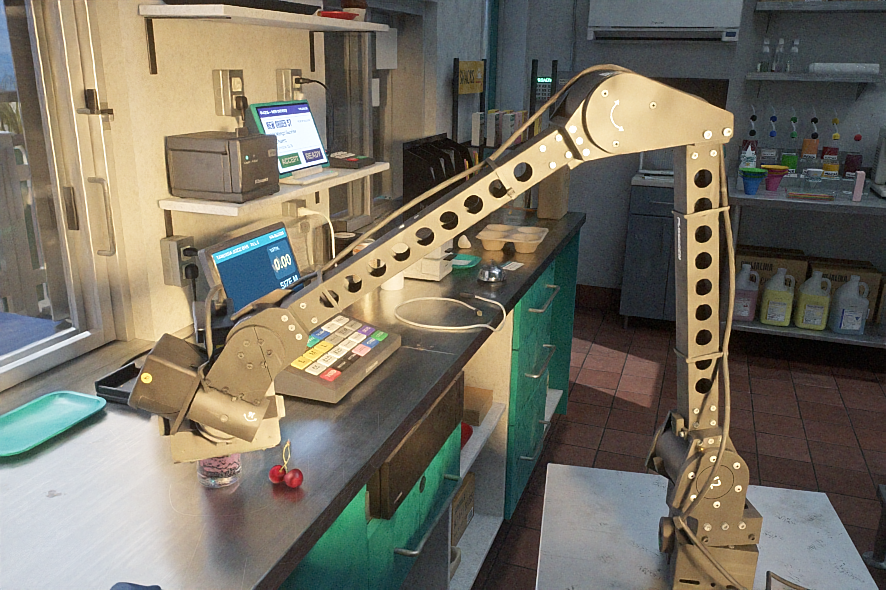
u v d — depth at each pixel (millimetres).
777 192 3737
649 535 920
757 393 3561
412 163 2679
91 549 918
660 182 4023
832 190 3830
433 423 1426
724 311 3812
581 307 4761
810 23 3904
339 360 1394
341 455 1146
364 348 1461
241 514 994
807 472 2873
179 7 1369
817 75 3745
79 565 889
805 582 842
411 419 1304
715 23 3877
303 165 1783
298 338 686
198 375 686
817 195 3522
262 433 812
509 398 2241
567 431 3157
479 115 3141
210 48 1648
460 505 2194
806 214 4174
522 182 675
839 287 3770
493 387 2230
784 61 3995
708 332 762
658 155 4197
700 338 775
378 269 719
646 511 970
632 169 4421
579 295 4751
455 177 705
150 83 1486
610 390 3561
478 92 3397
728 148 4211
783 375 3771
